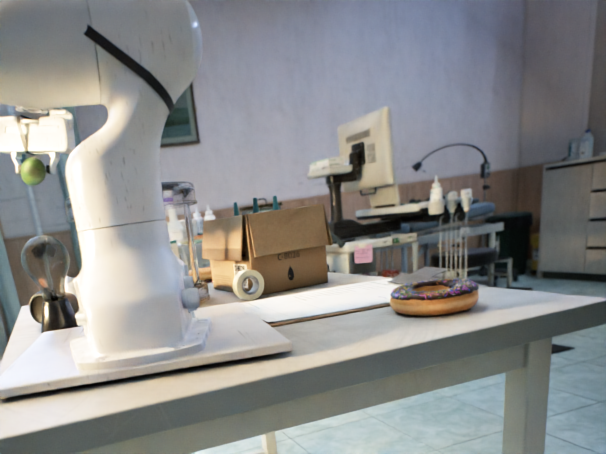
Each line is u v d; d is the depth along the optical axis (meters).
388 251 4.990
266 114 4.331
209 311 0.794
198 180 4.306
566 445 1.794
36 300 0.963
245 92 4.237
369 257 2.620
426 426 2.094
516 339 0.561
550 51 4.640
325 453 1.990
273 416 0.549
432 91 4.714
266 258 0.968
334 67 4.398
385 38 4.463
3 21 0.514
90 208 0.587
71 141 1.197
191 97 4.114
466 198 2.590
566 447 1.781
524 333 0.562
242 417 0.538
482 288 0.750
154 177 0.601
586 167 4.113
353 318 0.677
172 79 0.577
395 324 0.614
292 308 0.785
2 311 4.111
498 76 4.871
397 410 2.291
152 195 0.600
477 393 2.350
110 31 0.535
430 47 4.603
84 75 0.551
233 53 4.134
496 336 0.552
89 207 0.587
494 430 1.978
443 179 4.963
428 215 2.720
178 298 0.565
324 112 4.471
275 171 4.477
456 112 4.838
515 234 4.888
